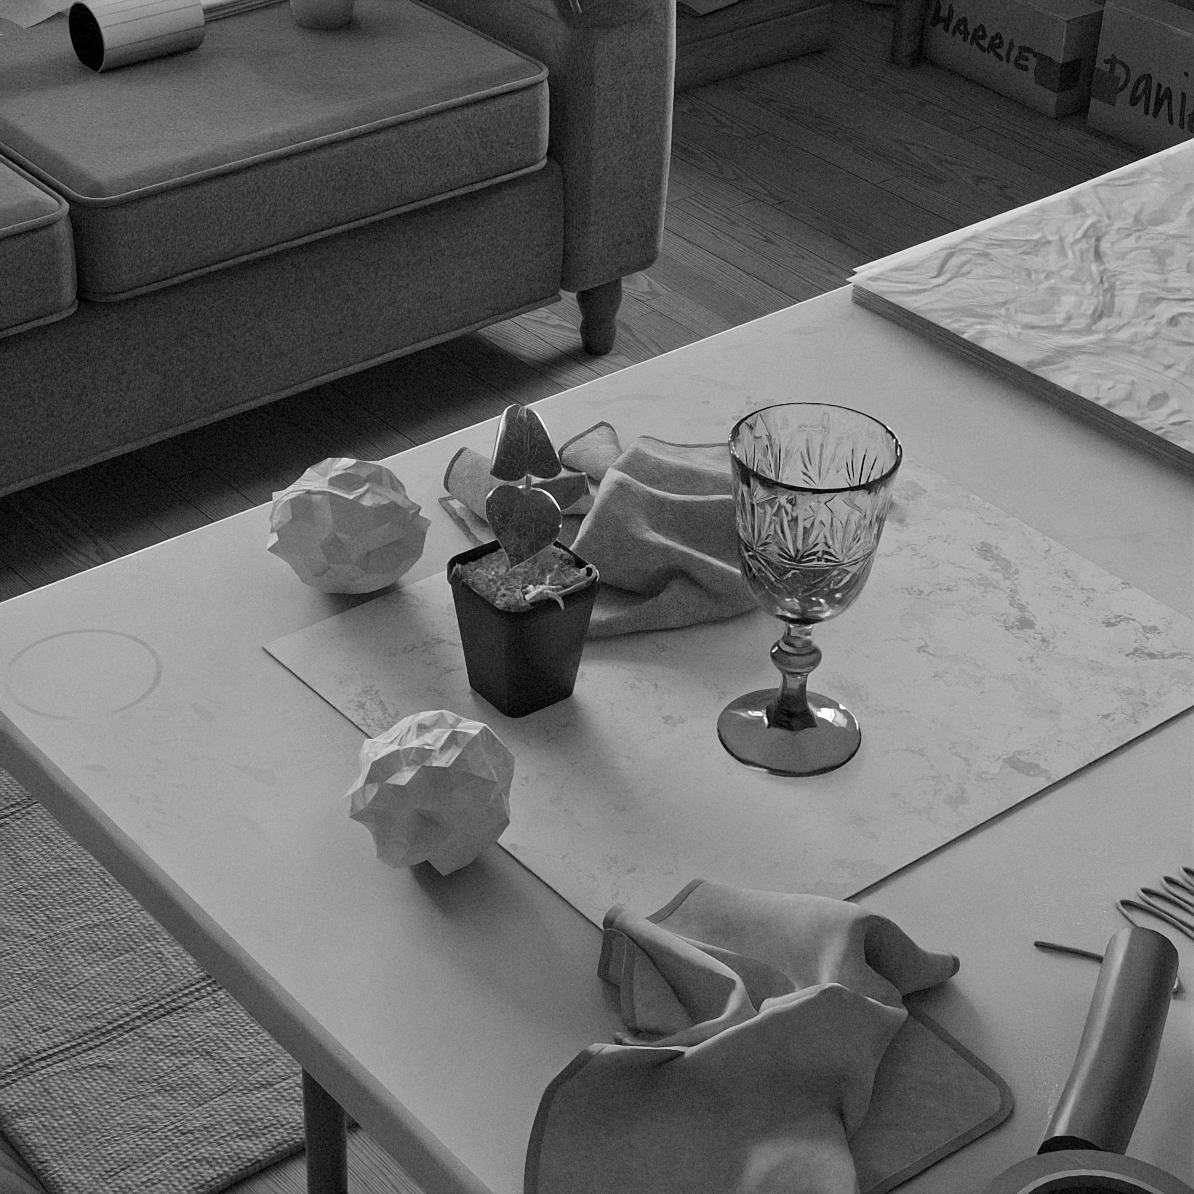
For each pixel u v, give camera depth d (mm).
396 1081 1099
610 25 2895
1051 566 1454
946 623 1403
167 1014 2176
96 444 2708
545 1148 1056
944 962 1151
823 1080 1078
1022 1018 1143
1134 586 1442
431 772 1179
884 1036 1092
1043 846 1245
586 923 1188
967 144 3779
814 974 1136
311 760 1285
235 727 1307
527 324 3261
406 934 1178
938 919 1198
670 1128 1075
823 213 3565
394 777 1183
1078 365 1613
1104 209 1809
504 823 1204
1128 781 1291
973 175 3687
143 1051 2138
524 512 1262
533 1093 1095
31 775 1292
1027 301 1685
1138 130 3773
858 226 3533
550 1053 1116
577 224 3017
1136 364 1616
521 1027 1129
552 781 1275
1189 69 3660
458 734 1192
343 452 2980
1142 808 1273
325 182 2716
